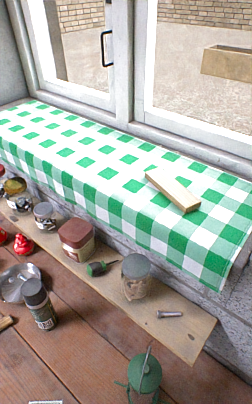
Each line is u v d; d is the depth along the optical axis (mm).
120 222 603
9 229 1107
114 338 778
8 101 1012
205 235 499
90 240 729
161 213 544
